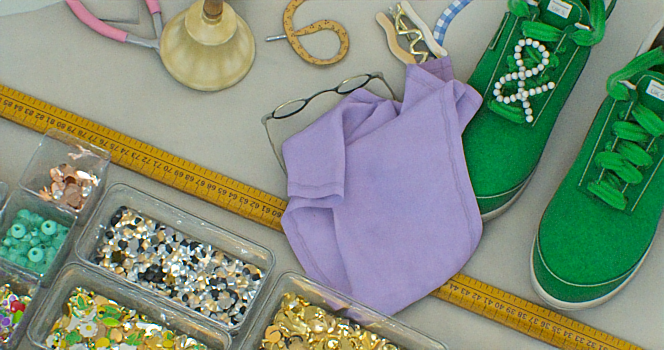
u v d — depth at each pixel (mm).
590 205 1605
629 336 1621
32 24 1721
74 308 1607
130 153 1668
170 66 1692
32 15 1724
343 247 1631
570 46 1627
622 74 1631
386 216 1643
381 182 1641
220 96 1697
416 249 1627
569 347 1609
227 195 1655
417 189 1621
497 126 1631
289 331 1598
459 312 1626
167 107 1692
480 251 1647
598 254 1595
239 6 1731
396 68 1711
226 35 1657
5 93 1688
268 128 1687
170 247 1631
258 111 1693
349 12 1731
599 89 1707
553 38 1624
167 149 1677
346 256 1626
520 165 1631
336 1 1735
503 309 1621
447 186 1618
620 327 1624
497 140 1628
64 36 1717
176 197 1661
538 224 1658
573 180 1625
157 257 1628
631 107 1599
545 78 1627
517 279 1638
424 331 1619
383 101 1688
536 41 1620
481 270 1641
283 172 1671
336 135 1651
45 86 1698
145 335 1604
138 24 1719
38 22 1721
